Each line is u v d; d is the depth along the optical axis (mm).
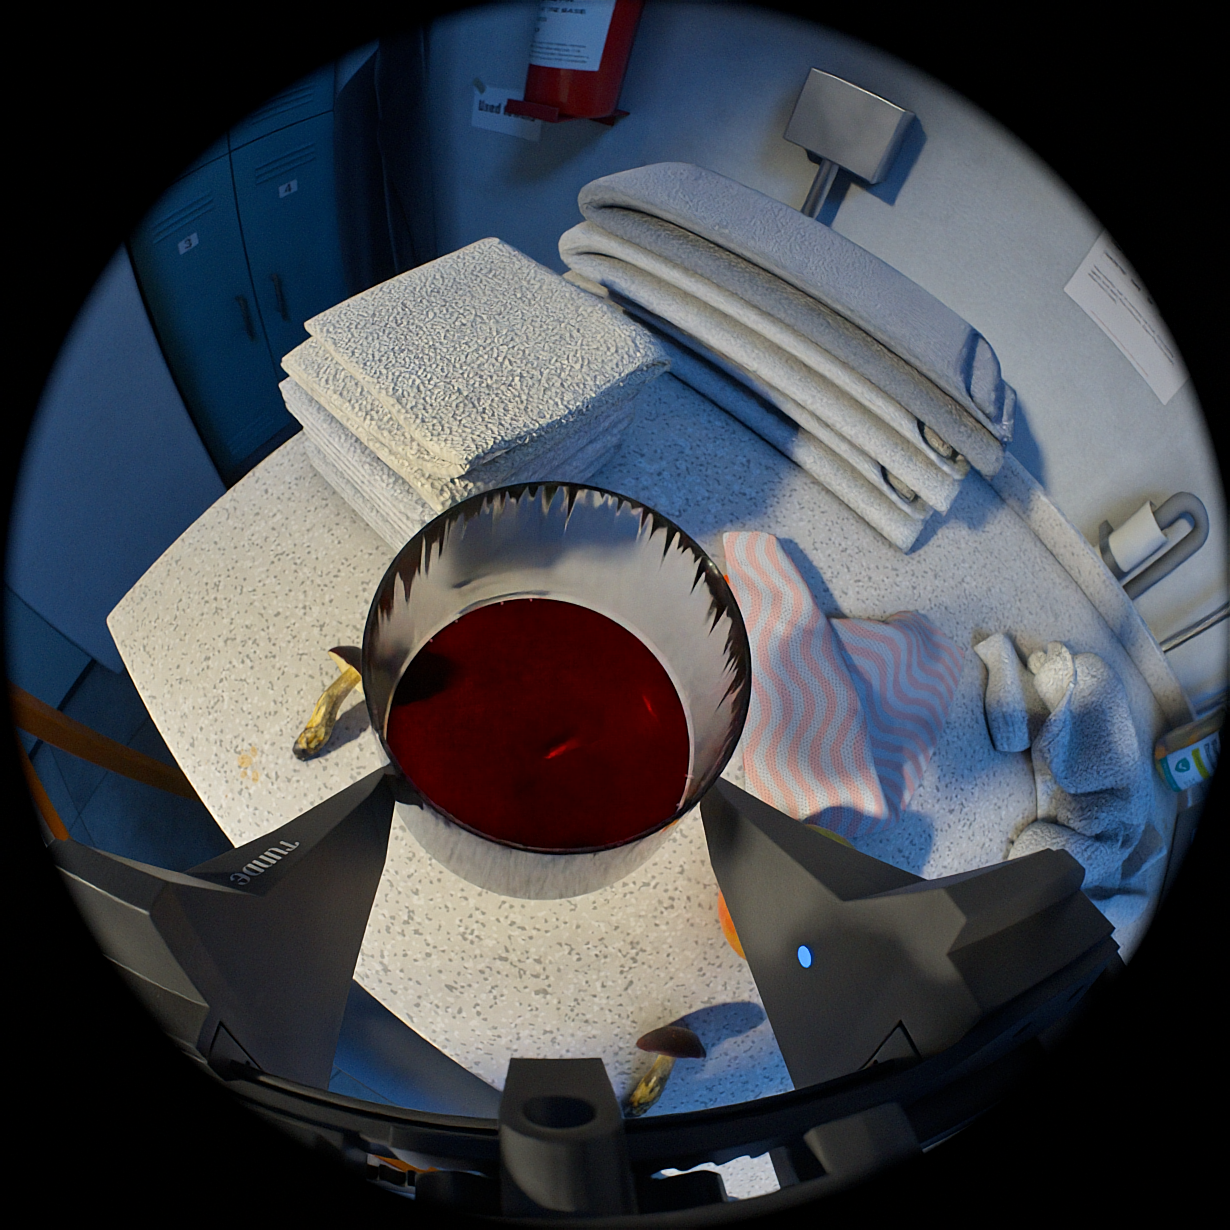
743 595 324
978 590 387
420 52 429
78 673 868
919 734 322
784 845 87
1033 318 375
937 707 332
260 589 284
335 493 319
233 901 51
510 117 552
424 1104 608
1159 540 353
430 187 686
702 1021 232
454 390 229
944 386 278
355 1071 609
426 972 221
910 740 319
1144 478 372
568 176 600
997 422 292
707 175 339
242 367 1024
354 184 689
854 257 317
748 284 315
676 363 401
